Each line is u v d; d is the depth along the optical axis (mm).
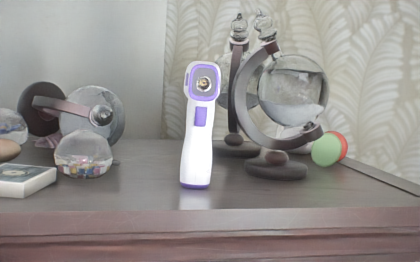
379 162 1156
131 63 1394
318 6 1215
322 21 1211
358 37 1167
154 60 1450
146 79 1437
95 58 1311
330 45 1204
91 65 1305
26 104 933
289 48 1261
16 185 639
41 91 949
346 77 1187
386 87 1139
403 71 1117
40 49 1201
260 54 805
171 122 1473
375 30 1145
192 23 1415
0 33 1129
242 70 801
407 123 1119
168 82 1471
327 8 1203
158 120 1486
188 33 1424
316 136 835
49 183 707
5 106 1156
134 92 1412
